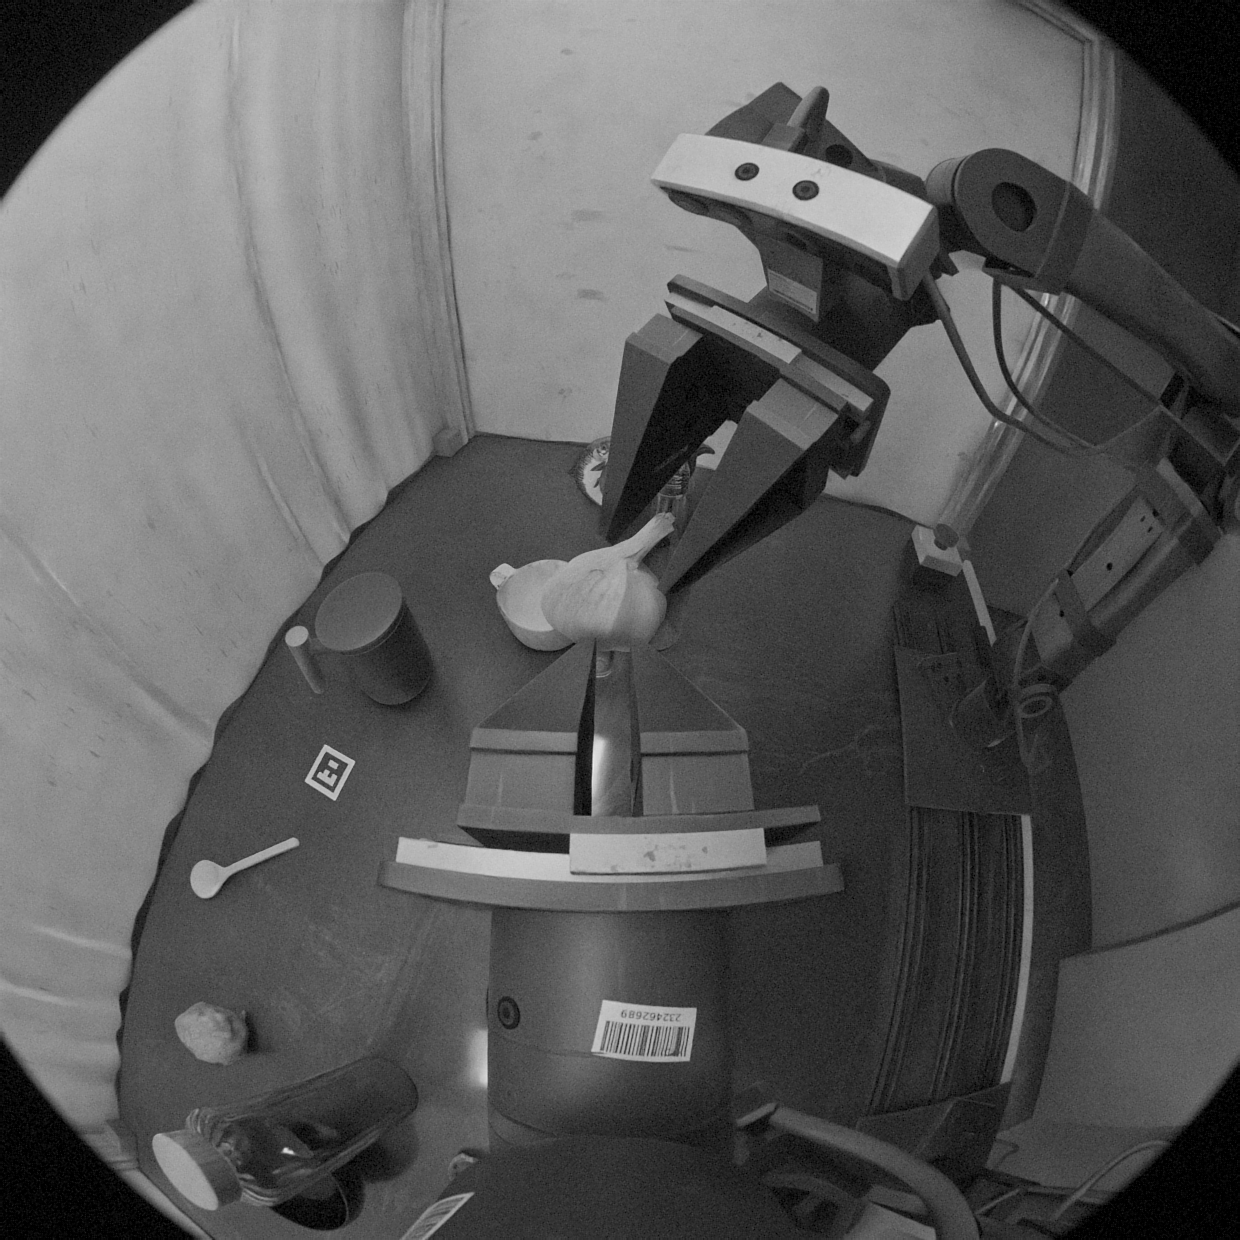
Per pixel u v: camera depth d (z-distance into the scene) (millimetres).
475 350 621
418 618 483
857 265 84
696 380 165
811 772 390
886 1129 145
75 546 163
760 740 411
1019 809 324
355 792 352
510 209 420
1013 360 390
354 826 332
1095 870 895
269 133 141
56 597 145
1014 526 1424
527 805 90
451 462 686
